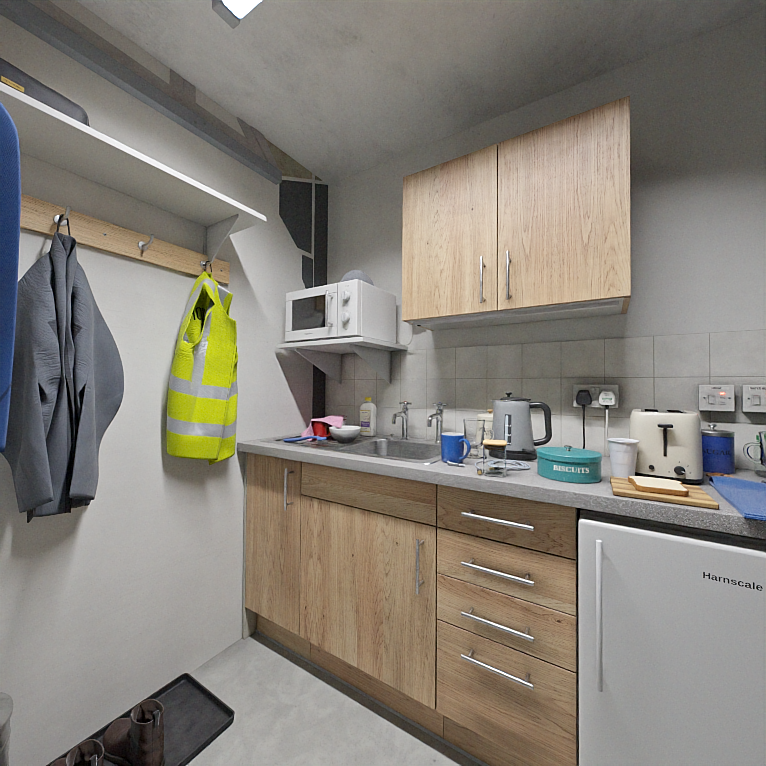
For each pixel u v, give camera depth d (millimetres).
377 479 1232
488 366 1580
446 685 1081
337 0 1116
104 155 1025
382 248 1911
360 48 1274
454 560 1075
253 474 1594
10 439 982
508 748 980
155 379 1316
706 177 1201
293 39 1243
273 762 1086
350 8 1140
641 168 1299
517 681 930
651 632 784
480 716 1024
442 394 1697
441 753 1116
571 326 1413
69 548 1104
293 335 1726
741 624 707
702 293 1201
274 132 1699
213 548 1508
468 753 1105
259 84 1429
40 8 1042
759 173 1132
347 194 2050
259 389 1711
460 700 1057
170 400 1292
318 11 1150
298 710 1261
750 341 1129
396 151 1829
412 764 1083
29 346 968
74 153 1017
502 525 1000
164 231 1345
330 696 1319
